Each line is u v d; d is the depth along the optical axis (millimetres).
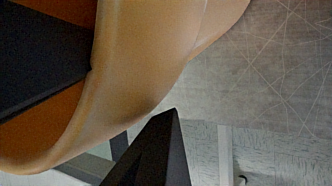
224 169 1032
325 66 158
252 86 185
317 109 165
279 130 181
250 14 175
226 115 200
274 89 177
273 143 1052
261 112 185
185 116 221
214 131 1188
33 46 51
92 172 333
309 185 1010
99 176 324
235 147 1147
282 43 168
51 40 57
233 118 198
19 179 403
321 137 168
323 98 162
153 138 90
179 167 78
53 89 56
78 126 74
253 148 1103
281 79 173
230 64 190
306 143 984
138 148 91
